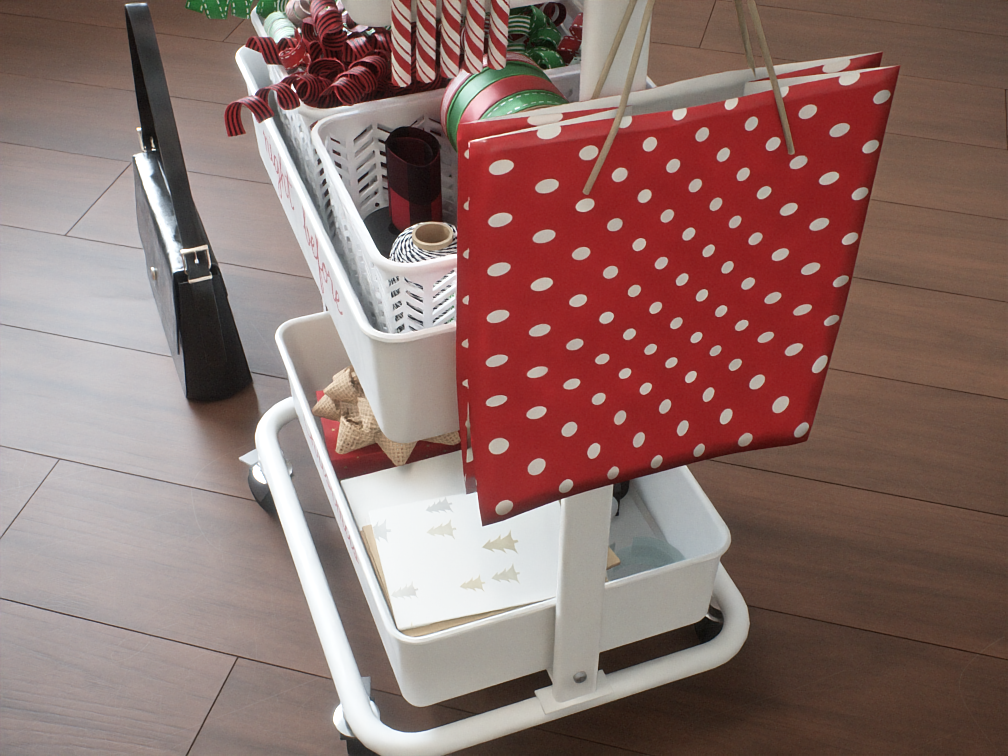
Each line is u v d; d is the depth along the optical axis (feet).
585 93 2.267
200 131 6.229
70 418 4.714
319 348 4.160
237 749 3.681
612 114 2.230
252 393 4.817
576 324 2.466
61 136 6.197
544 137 2.181
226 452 4.583
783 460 4.557
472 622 3.190
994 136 6.210
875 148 2.479
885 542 4.270
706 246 2.461
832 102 2.364
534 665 3.418
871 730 3.729
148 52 4.191
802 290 2.644
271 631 3.995
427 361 2.608
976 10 7.234
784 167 2.415
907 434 4.656
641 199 2.324
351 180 3.001
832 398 4.800
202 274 4.392
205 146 6.126
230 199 5.788
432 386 2.660
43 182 5.894
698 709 3.784
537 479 2.698
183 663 3.904
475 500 3.538
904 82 6.605
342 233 2.946
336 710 3.535
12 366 4.931
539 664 3.423
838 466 4.535
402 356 2.576
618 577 3.691
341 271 2.688
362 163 3.068
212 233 5.590
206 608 4.061
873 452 4.587
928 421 4.707
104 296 5.257
